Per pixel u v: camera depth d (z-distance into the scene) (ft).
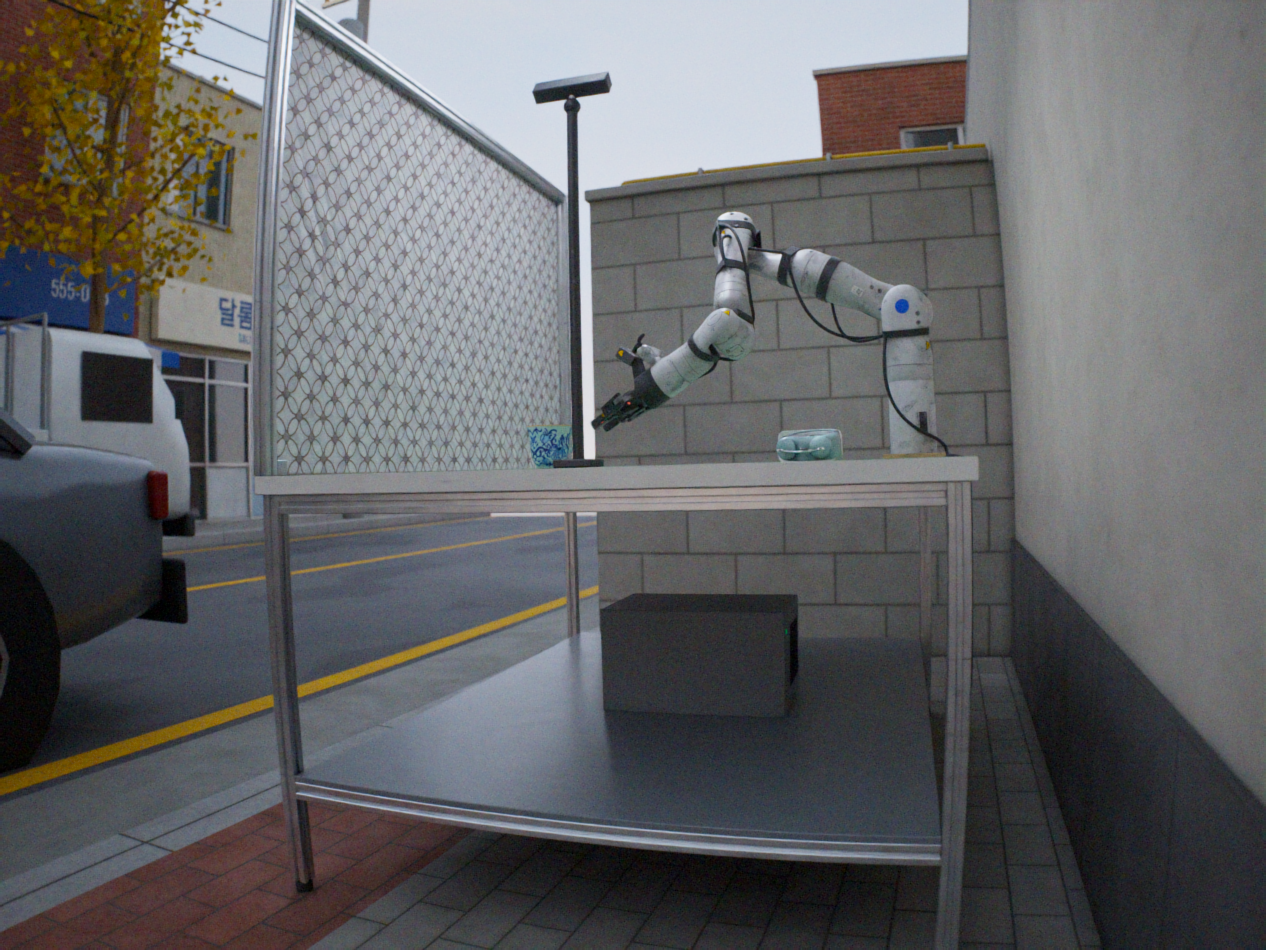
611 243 12.373
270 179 4.819
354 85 5.769
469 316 7.488
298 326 5.237
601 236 12.426
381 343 6.155
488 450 7.787
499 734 5.699
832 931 4.313
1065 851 4.957
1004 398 10.588
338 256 5.645
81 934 4.007
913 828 3.883
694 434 11.953
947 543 3.786
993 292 10.628
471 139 7.493
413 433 6.561
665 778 4.794
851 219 11.240
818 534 11.381
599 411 12.418
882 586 11.094
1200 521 2.755
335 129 5.573
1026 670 8.502
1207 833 2.378
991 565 10.629
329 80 5.480
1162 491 3.289
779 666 5.918
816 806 4.262
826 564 11.342
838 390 11.303
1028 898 4.425
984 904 4.427
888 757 4.941
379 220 6.127
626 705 6.233
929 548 8.315
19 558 6.784
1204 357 2.643
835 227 11.313
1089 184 4.429
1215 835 2.300
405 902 4.741
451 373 7.161
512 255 8.369
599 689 6.902
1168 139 2.809
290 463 5.144
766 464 3.978
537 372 8.906
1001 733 7.501
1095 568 4.886
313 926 4.379
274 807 6.148
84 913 4.234
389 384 6.251
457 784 4.724
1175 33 2.538
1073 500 5.737
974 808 5.839
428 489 4.477
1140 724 3.406
